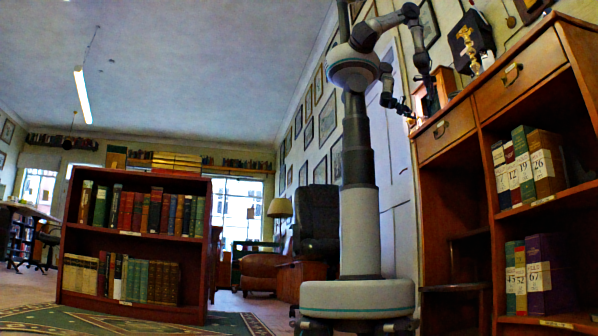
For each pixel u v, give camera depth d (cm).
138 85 603.3
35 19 400.5
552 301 74.8
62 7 386.7
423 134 147.6
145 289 155.1
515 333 80.0
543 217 98.9
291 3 416.2
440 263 136.7
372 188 124.3
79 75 396.7
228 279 707.2
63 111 691.0
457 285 105.3
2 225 482.3
